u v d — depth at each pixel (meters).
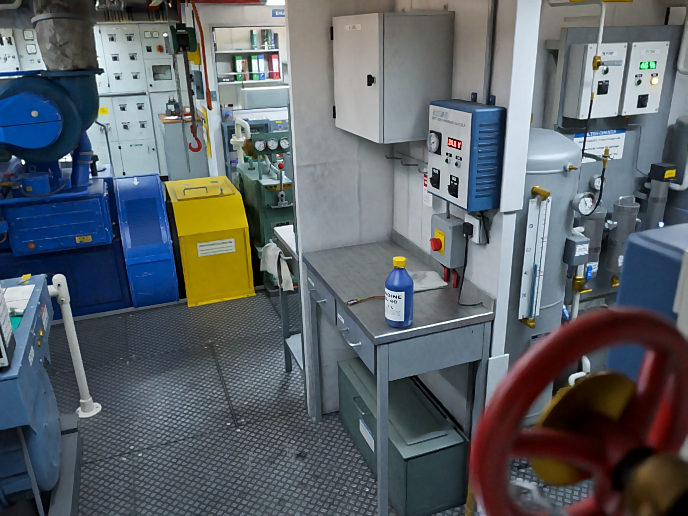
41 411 2.091
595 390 0.270
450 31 1.943
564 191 2.017
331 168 2.464
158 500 2.380
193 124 3.533
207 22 5.793
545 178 1.974
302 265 2.570
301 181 2.436
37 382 1.976
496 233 1.895
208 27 5.811
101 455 2.646
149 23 6.949
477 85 1.870
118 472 2.540
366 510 2.304
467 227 1.939
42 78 3.289
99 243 3.736
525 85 1.702
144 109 7.248
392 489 2.287
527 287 2.084
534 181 1.977
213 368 3.317
